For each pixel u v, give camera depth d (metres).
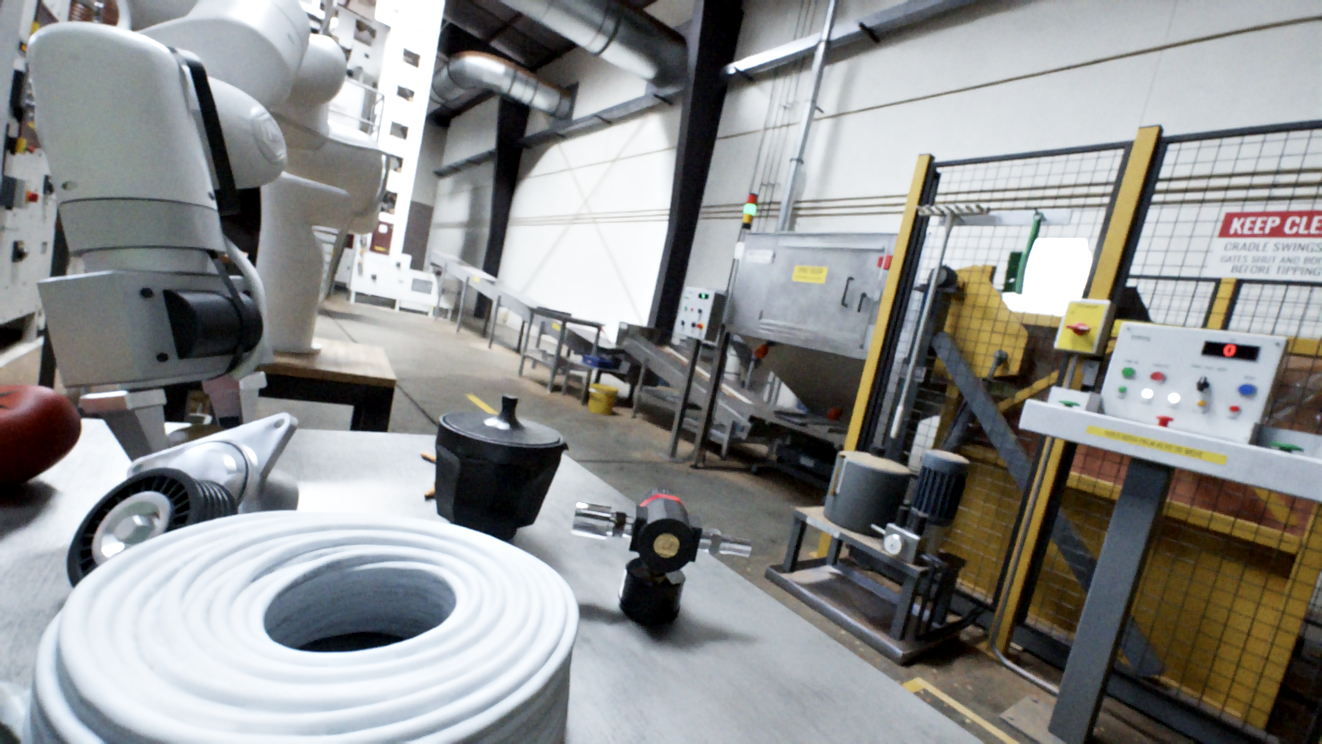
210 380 0.400
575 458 3.624
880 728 0.282
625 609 0.339
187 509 0.256
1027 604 2.062
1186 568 2.065
